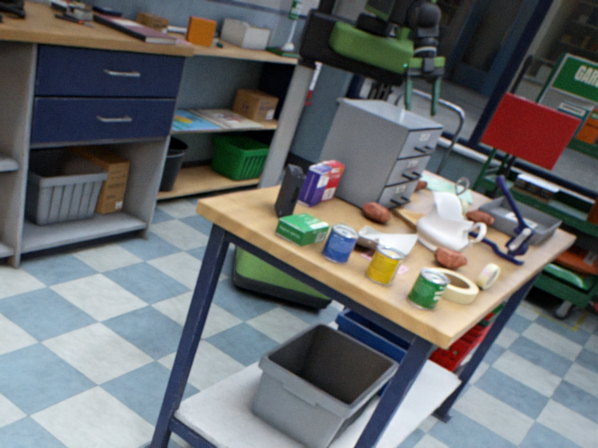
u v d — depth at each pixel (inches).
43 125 89.33
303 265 51.72
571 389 120.35
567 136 79.82
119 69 94.07
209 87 147.35
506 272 62.06
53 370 83.21
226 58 146.13
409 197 71.64
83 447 73.19
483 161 160.25
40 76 84.45
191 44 121.52
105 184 116.10
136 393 83.94
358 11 165.74
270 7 147.77
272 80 158.56
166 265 117.20
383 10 85.10
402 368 51.50
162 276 113.19
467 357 119.58
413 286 49.06
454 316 49.60
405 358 51.01
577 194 153.94
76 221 114.16
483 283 55.48
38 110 87.26
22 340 86.71
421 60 73.41
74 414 77.36
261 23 148.56
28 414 75.20
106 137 99.86
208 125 138.22
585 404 116.77
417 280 48.60
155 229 129.22
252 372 81.68
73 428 75.31
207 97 148.84
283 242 52.68
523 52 150.99
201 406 73.00
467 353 104.50
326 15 99.52
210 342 99.34
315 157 187.75
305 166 190.70
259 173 165.75
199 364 93.51
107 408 79.91
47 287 99.69
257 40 138.98
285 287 113.61
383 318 51.06
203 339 99.51
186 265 119.45
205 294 61.07
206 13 133.16
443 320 48.39
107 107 96.49
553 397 115.61
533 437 102.12
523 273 63.25
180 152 133.48
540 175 158.22
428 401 87.61
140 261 115.68
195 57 138.14
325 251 52.07
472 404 105.55
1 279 97.98
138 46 93.84
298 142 189.19
